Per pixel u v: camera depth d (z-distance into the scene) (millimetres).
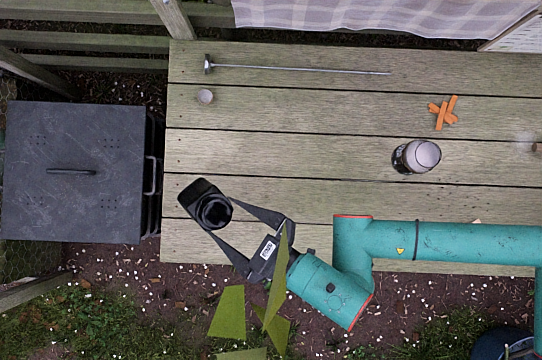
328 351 2175
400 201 1326
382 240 918
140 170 1429
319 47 1336
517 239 869
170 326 2160
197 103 1333
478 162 1329
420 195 1327
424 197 1327
